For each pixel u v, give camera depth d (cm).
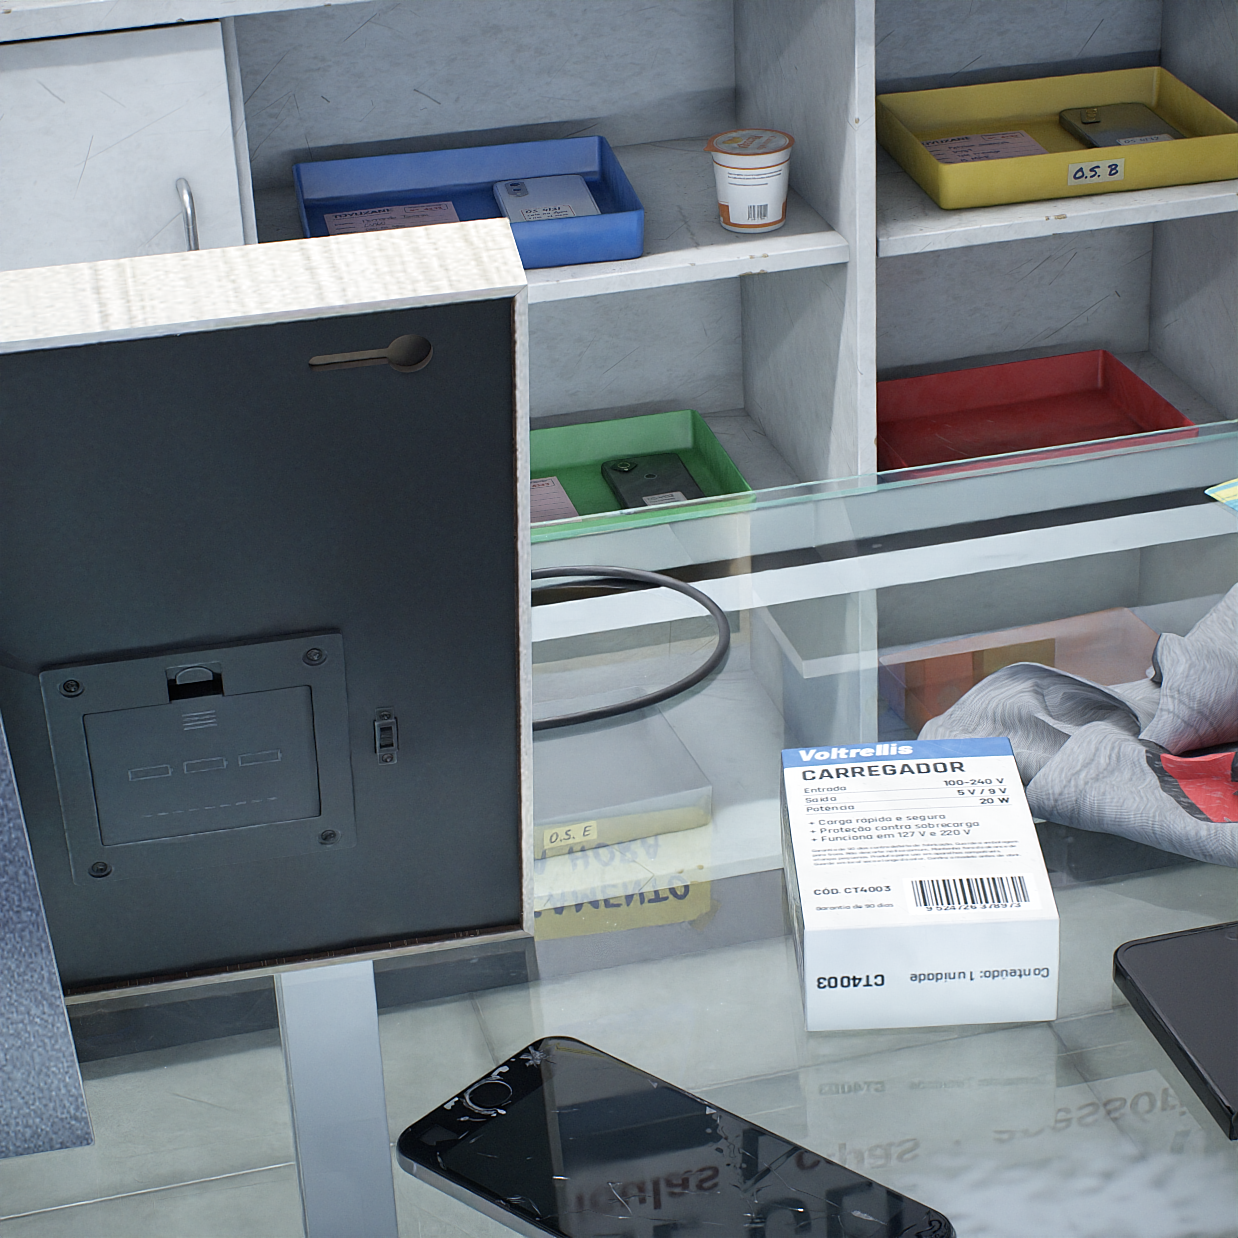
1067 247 268.0
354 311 68.6
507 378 71.2
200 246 211.1
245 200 212.4
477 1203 73.1
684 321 261.5
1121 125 247.3
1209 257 258.2
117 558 72.5
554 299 224.0
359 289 68.8
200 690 76.0
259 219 239.3
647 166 247.3
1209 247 257.9
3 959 74.6
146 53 204.1
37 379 68.4
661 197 239.9
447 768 79.8
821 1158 73.7
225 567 73.4
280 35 241.2
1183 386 266.5
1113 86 252.8
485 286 69.0
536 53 247.3
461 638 76.6
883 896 79.4
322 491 72.4
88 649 74.3
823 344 239.0
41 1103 76.0
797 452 251.4
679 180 243.6
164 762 77.2
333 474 72.1
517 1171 73.7
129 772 77.1
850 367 232.7
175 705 75.9
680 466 252.3
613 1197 72.6
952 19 255.5
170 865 79.8
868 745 86.9
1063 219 232.0
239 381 69.6
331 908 82.6
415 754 79.2
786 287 247.0
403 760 79.2
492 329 70.1
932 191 235.2
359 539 73.7
